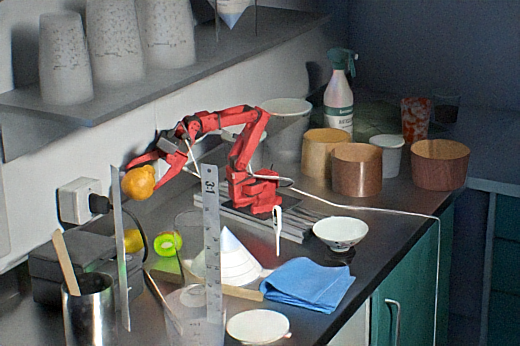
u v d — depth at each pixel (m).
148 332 1.759
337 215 2.258
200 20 2.363
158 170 2.297
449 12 3.038
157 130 2.267
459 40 3.055
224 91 2.521
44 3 1.857
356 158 2.468
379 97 3.146
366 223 2.220
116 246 1.848
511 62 3.010
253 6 2.537
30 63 1.847
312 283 1.897
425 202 2.343
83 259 1.786
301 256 2.055
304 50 2.921
